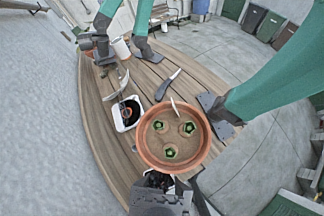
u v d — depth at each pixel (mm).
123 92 381
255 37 1606
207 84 332
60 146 114
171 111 205
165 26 1832
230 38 1632
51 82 156
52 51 186
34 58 101
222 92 311
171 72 377
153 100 342
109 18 174
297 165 503
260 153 795
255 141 868
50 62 167
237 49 1459
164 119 201
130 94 370
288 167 565
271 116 910
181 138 180
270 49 1371
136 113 311
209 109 278
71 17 687
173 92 341
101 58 311
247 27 1567
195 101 316
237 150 891
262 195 560
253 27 1411
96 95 366
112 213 99
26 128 60
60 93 181
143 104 344
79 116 221
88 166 147
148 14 225
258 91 73
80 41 184
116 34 1734
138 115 307
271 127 863
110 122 340
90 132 201
